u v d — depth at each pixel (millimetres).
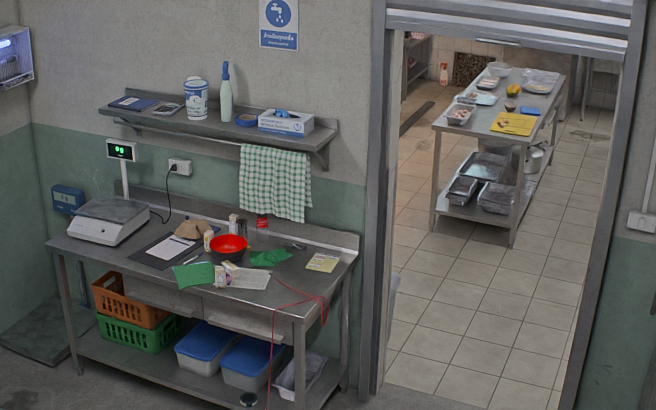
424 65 9116
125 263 3625
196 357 3827
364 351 3894
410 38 8544
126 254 3702
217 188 3977
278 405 3708
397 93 3435
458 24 3043
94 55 3972
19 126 4281
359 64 3375
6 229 4337
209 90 3756
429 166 6887
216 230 3919
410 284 5108
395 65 3338
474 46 8852
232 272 3509
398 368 4302
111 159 4210
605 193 3050
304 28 3414
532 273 5241
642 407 3079
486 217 5555
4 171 4237
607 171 3097
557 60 7720
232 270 3505
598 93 8452
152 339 3991
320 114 3556
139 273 3565
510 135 5229
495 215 5586
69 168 4381
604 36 2822
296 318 3271
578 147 7385
